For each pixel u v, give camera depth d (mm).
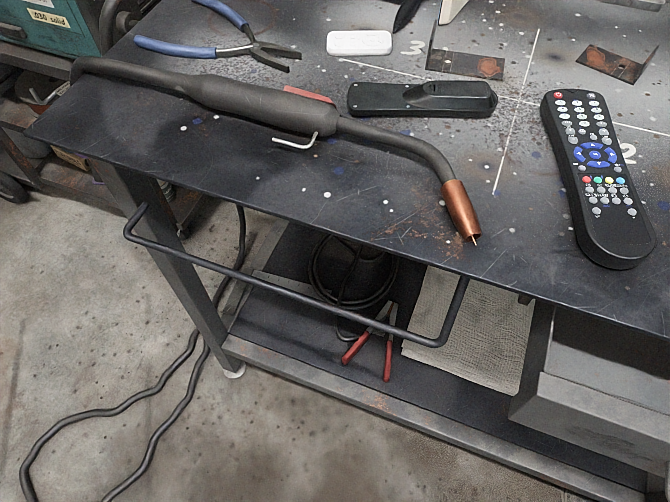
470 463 1110
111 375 1237
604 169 445
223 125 517
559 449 931
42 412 1188
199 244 1456
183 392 1210
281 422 1167
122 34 921
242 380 1225
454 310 473
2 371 1247
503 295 1108
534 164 479
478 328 1064
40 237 1478
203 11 636
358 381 1009
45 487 1096
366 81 553
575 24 608
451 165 480
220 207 1532
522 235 433
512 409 464
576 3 634
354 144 498
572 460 920
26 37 963
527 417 450
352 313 519
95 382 1228
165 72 524
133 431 1160
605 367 492
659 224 437
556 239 430
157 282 1385
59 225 1502
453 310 474
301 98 484
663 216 442
